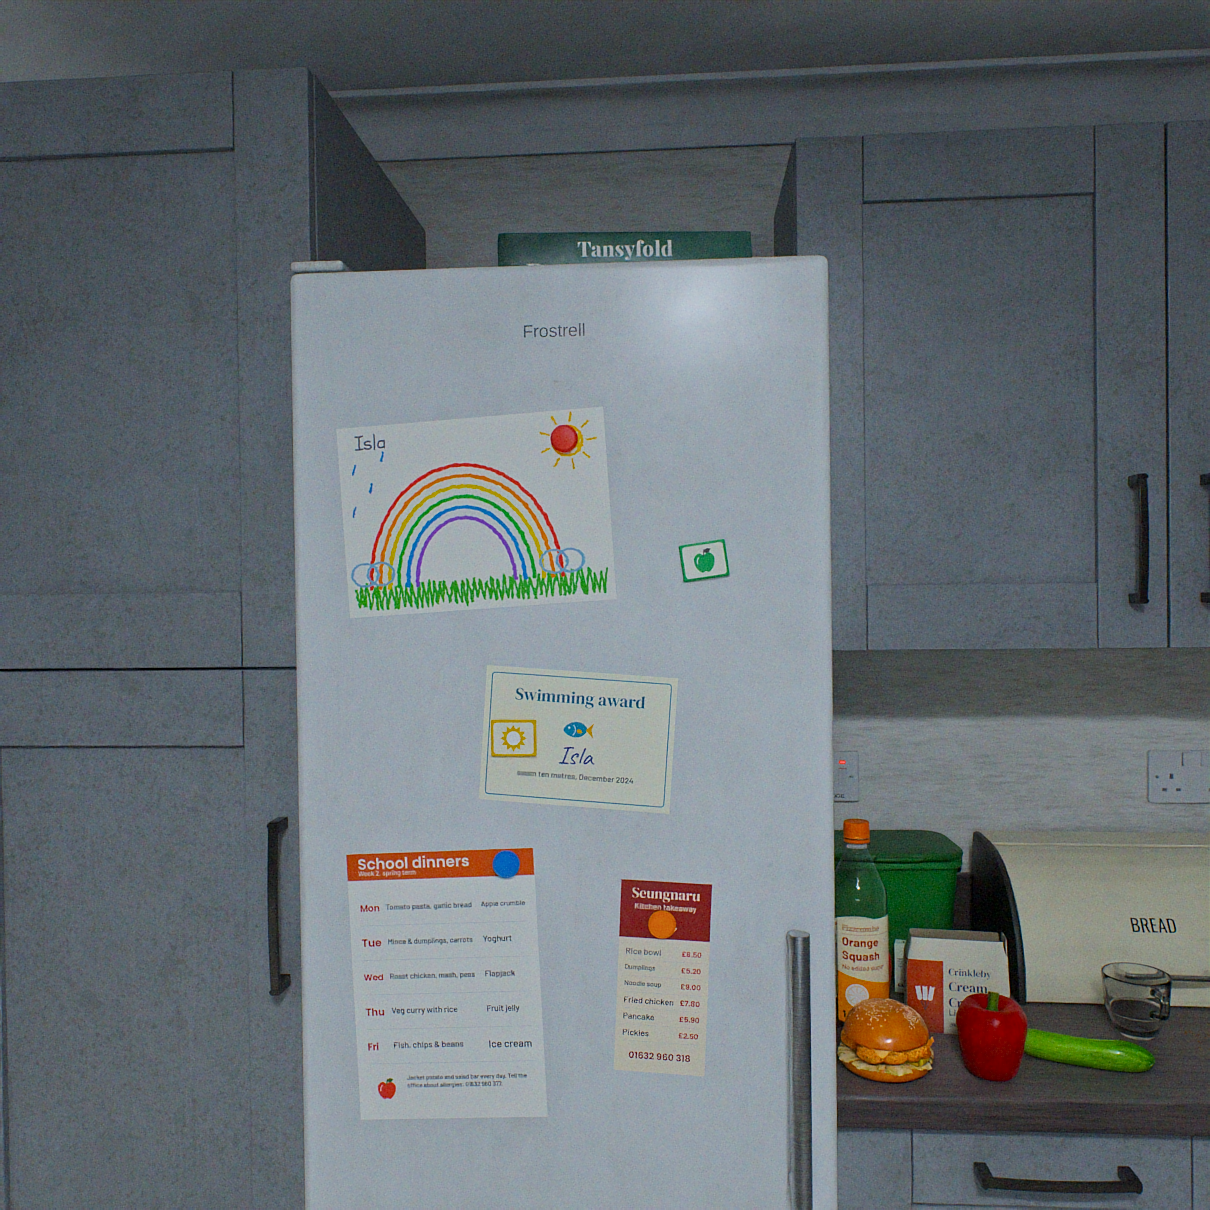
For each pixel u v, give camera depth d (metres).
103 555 1.290
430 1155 1.170
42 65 1.662
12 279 1.294
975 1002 1.255
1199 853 1.571
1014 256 1.458
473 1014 1.164
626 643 1.147
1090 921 1.479
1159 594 1.439
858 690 1.789
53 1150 1.305
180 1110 1.292
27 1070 1.306
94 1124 1.301
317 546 1.171
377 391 1.163
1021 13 1.546
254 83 1.258
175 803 1.288
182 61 1.655
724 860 1.142
